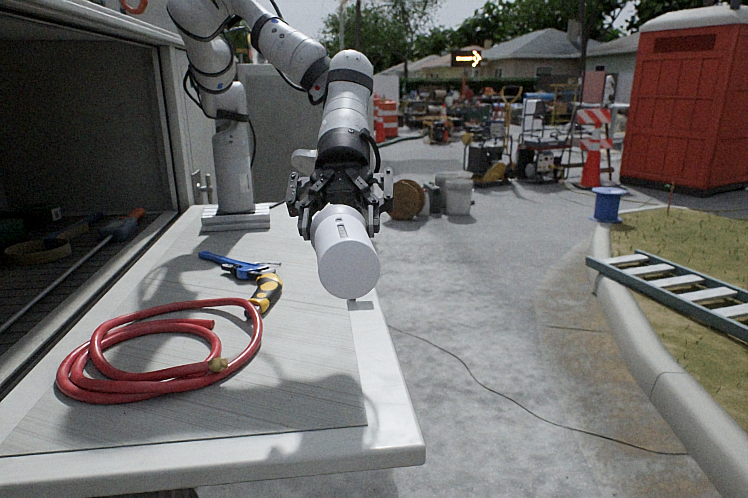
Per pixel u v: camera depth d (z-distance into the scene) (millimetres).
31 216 1389
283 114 2914
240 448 543
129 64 1507
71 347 752
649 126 6792
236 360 685
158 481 515
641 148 6950
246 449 541
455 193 5477
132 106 1543
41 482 500
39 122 1524
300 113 2941
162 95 1513
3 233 1250
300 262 1102
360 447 544
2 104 1496
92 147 1565
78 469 514
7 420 589
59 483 501
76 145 1557
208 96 1170
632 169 7113
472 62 24849
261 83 2829
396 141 12371
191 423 580
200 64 1012
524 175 7669
